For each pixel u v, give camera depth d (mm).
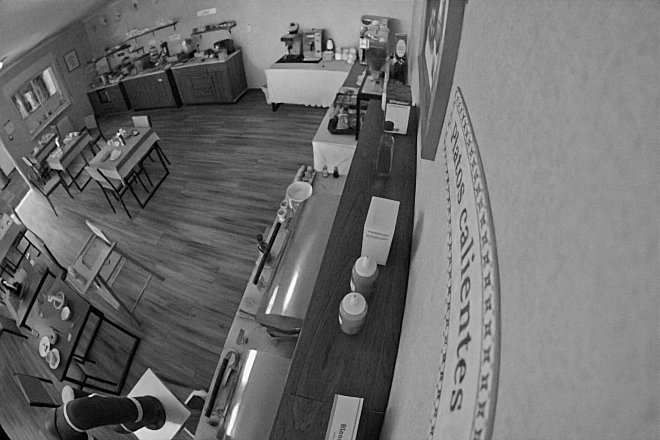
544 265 128
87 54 3998
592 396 56
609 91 72
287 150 3512
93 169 2203
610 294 67
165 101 4417
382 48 1884
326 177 1905
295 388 548
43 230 2687
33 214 2923
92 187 3264
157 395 1020
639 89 52
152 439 843
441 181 505
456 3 344
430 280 453
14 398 1013
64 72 3525
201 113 4331
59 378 935
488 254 210
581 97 96
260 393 693
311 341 626
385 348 610
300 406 519
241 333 1173
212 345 1969
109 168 2382
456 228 330
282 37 3480
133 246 2574
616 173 72
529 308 134
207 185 3150
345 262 766
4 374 1130
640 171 57
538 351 109
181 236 2673
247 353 827
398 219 858
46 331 1128
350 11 3285
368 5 3156
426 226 603
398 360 564
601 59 73
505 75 208
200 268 2437
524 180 171
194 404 1430
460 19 365
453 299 281
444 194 463
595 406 51
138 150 2641
